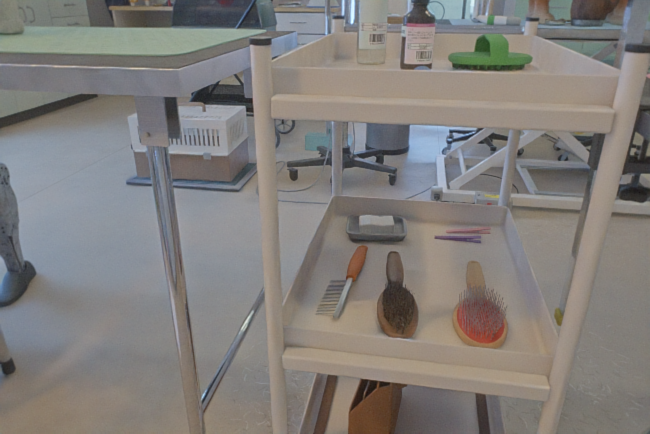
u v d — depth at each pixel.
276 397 0.597
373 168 2.361
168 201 0.544
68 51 0.553
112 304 1.476
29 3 3.451
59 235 1.890
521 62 0.703
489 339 0.600
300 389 1.162
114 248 1.796
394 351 0.565
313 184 2.347
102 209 2.114
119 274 1.632
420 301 0.697
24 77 0.482
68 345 1.305
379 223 0.874
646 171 0.604
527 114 0.418
